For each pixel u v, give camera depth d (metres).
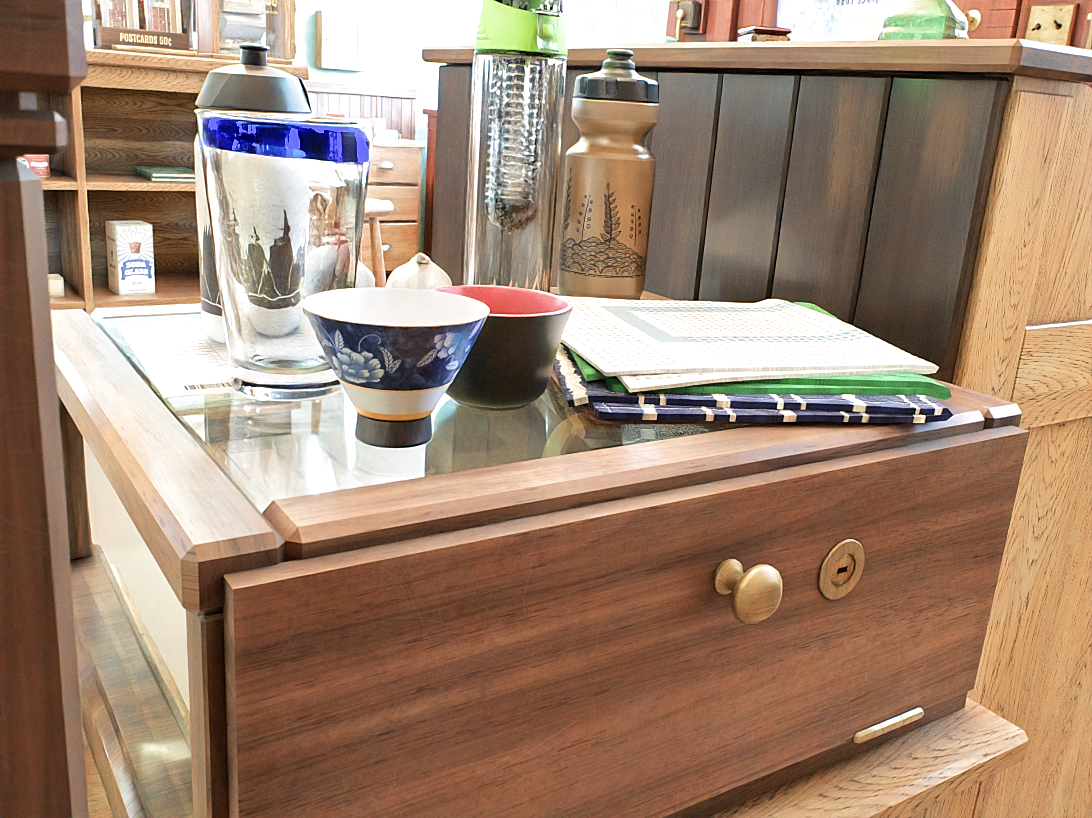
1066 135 0.775
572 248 0.820
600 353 0.602
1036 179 0.758
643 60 1.012
